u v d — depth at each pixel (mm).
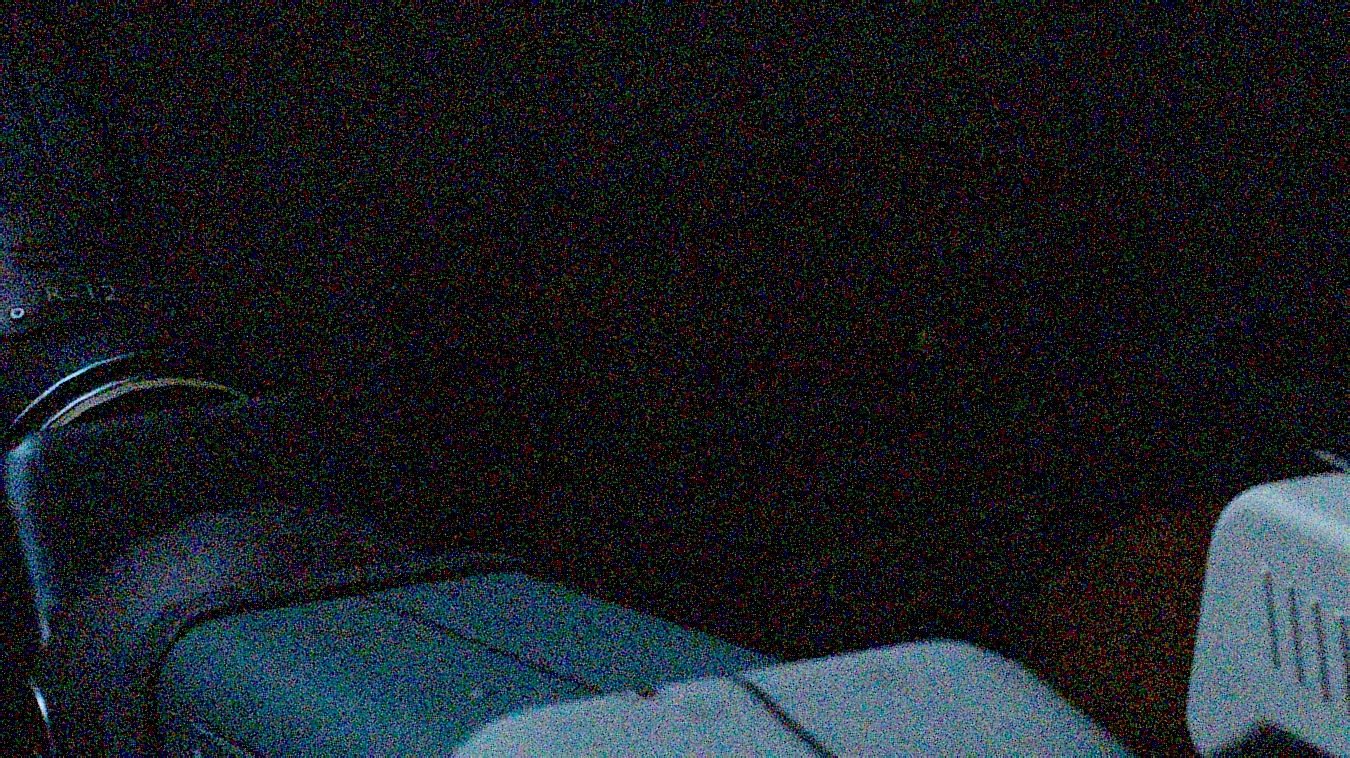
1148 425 1047
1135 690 945
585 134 1144
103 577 637
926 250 986
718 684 418
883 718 406
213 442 682
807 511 979
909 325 987
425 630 530
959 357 978
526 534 984
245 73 1076
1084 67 1248
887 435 993
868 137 1203
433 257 999
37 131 763
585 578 968
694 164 1168
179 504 672
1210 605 496
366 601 563
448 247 1008
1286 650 478
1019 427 1018
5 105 767
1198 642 501
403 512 1135
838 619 992
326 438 686
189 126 1070
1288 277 1317
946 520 1008
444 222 1123
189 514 671
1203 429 1140
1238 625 489
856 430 983
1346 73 1312
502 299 971
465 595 558
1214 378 1131
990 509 1017
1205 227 1290
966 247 994
